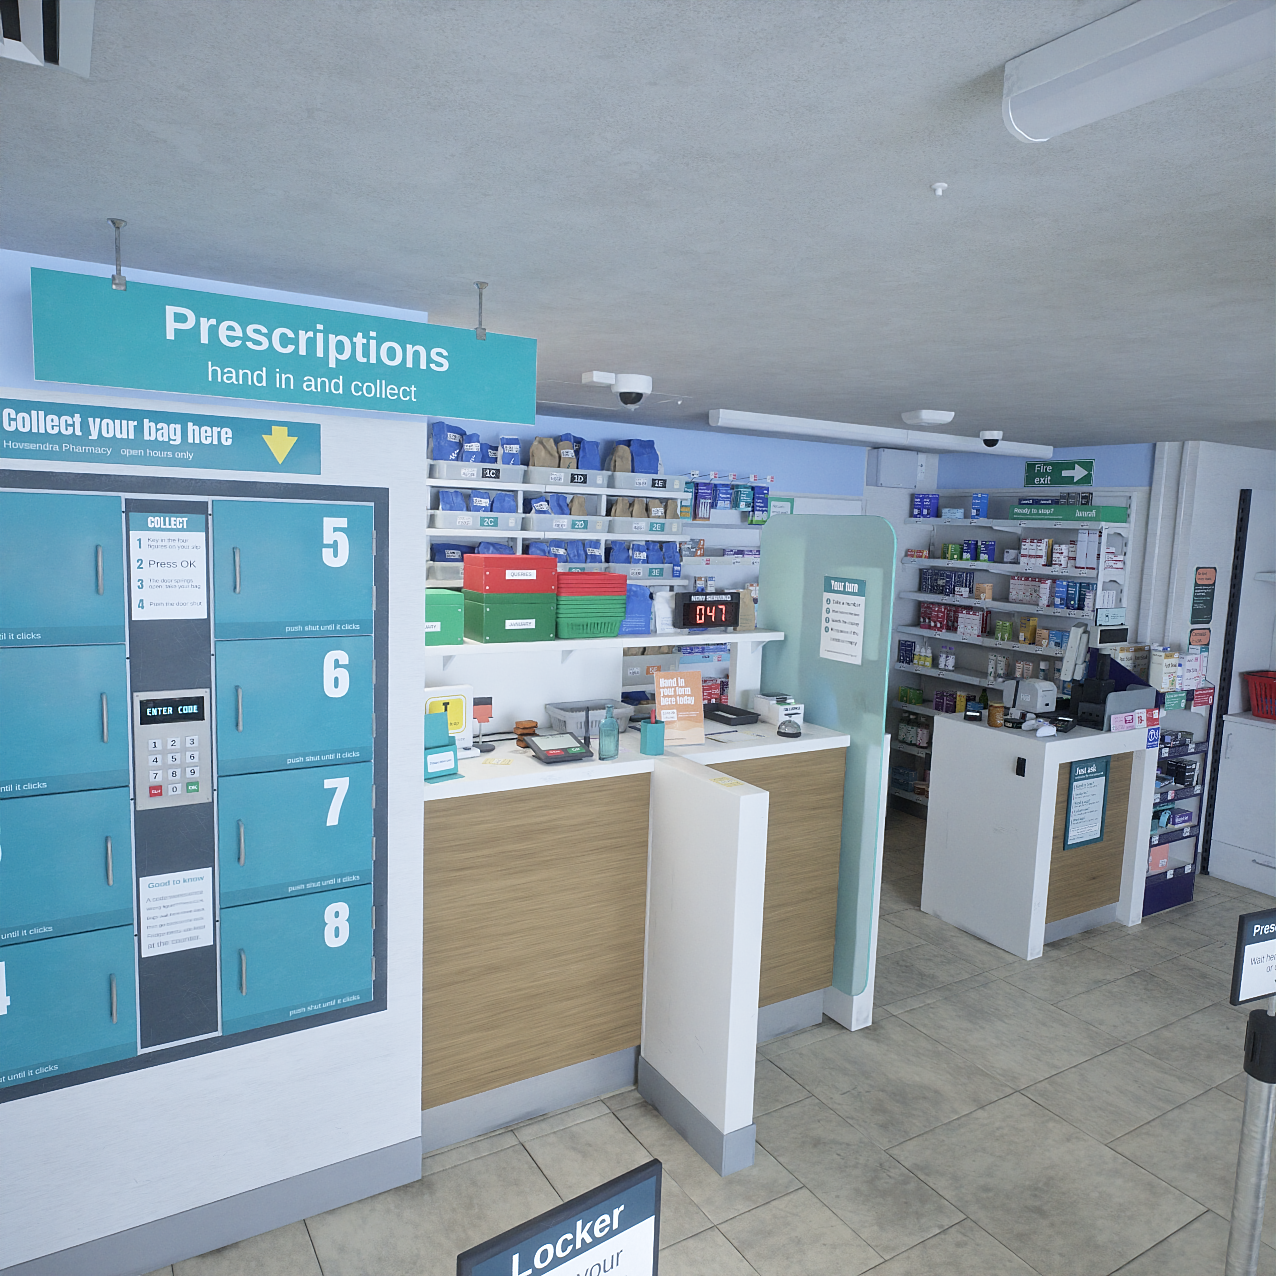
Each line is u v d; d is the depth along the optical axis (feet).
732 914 8.483
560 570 14.291
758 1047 10.916
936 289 6.395
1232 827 16.588
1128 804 14.588
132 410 6.673
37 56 3.395
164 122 4.047
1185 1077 10.601
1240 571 16.389
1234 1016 11.999
